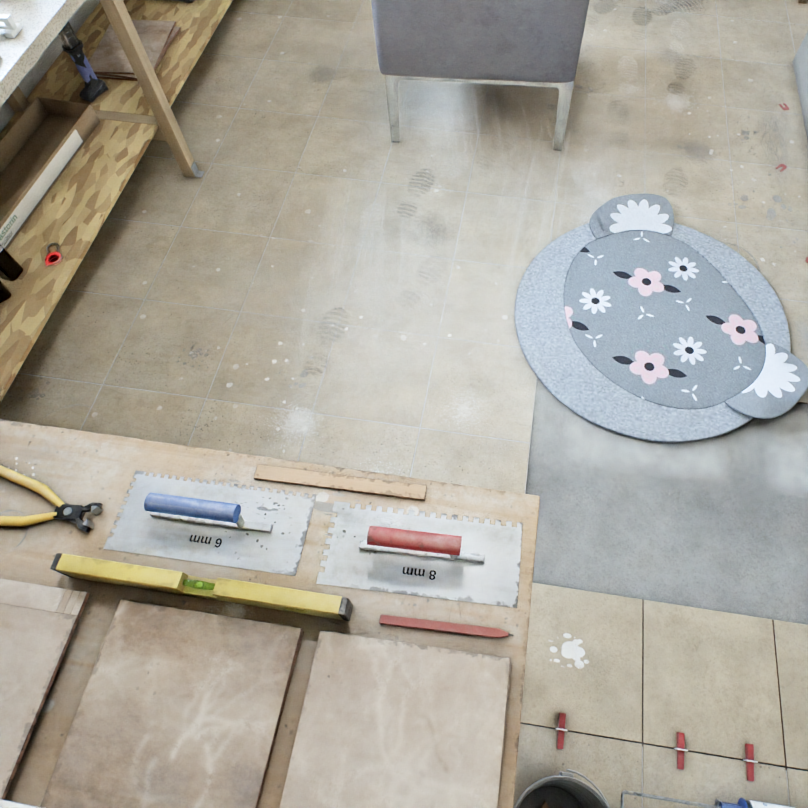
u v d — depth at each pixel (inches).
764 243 88.34
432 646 32.68
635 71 106.96
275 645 32.02
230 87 103.59
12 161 81.46
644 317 80.75
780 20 114.91
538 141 98.07
